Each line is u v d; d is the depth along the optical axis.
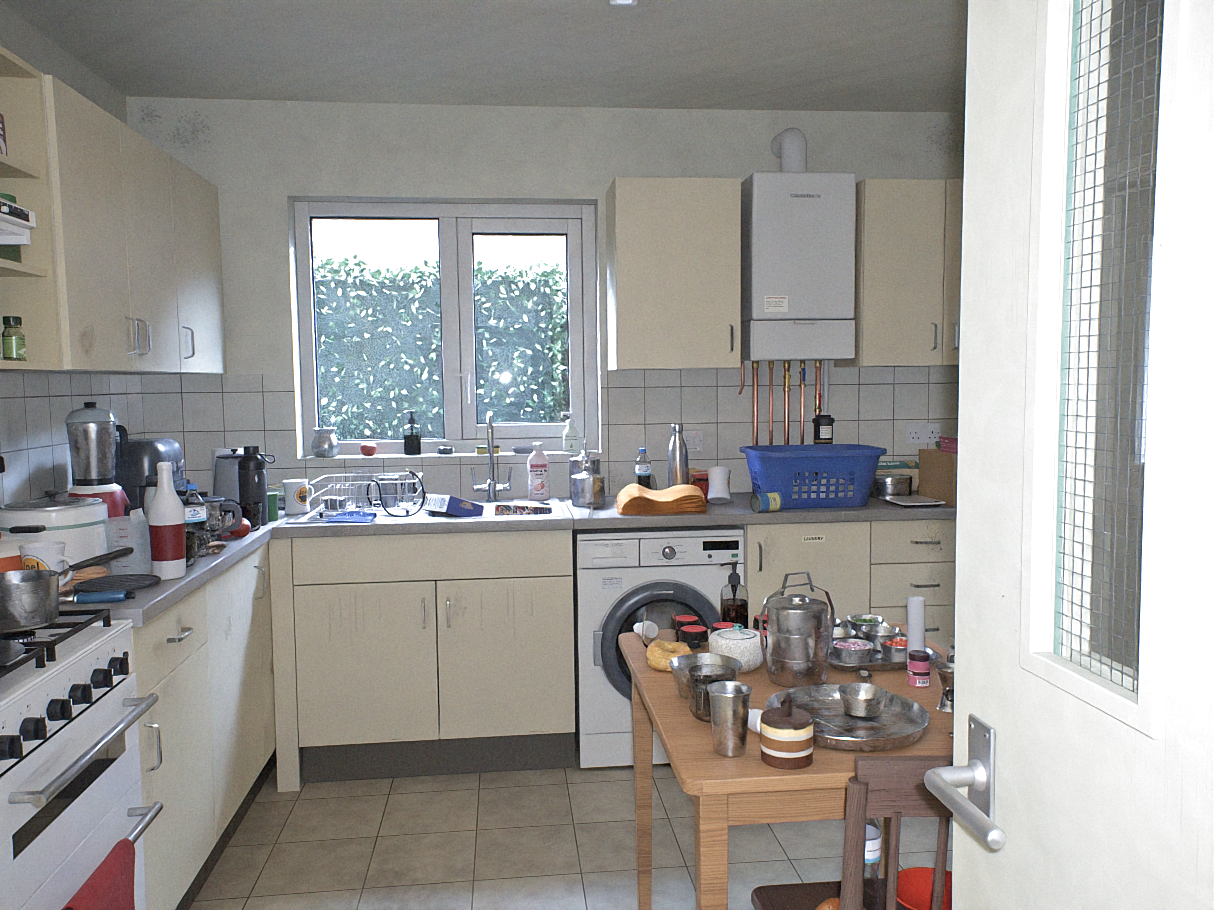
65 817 1.717
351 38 3.011
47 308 2.331
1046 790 0.781
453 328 3.917
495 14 2.824
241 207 3.680
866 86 3.570
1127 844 0.684
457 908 2.540
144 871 2.096
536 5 2.760
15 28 2.807
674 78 3.438
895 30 3.002
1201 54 0.599
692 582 3.382
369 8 2.773
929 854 2.799
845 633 2.257
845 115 3.897
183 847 2.342
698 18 2.874
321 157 3.696
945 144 3.950
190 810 2.395
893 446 4.029
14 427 2.733
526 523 3.268
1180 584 0.624
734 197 3.553
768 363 3.871
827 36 3.042
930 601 3.465
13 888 1.540
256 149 3.669
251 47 3.088
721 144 3.853
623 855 2.806
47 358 2.340
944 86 3.589
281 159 3.681
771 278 3.614
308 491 3.790
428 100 3.673
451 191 3.757
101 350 2.544
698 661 1.988
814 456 3.393
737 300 3.585
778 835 2.918
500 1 2.729
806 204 3.606
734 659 1.952
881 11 2.845
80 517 2.419
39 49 2.947
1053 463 0.780
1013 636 0.824
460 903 2.564
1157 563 0.639
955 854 0.939
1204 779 0.609
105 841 1.882
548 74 3.376
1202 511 0.604
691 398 3.922
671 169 3.840
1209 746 0.604
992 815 0.862
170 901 2.251
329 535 3.201
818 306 3.642
